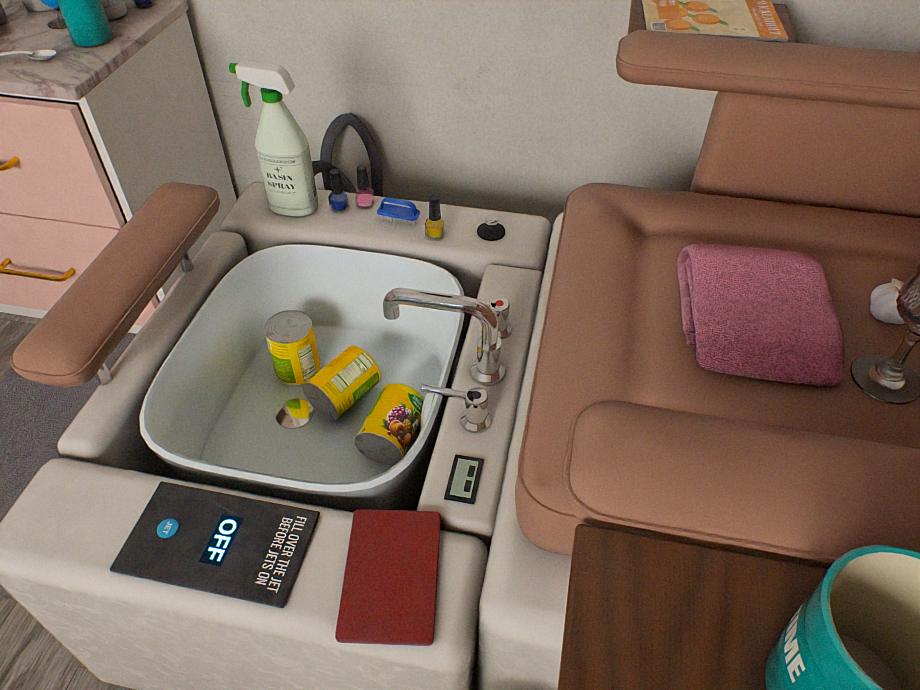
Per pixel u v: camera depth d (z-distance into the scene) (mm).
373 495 873
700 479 465
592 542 455
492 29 1260
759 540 452
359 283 1191
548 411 733
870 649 402
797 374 729
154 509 818
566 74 1290
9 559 787
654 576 439
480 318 887
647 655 406
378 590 748
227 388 1135
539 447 704
